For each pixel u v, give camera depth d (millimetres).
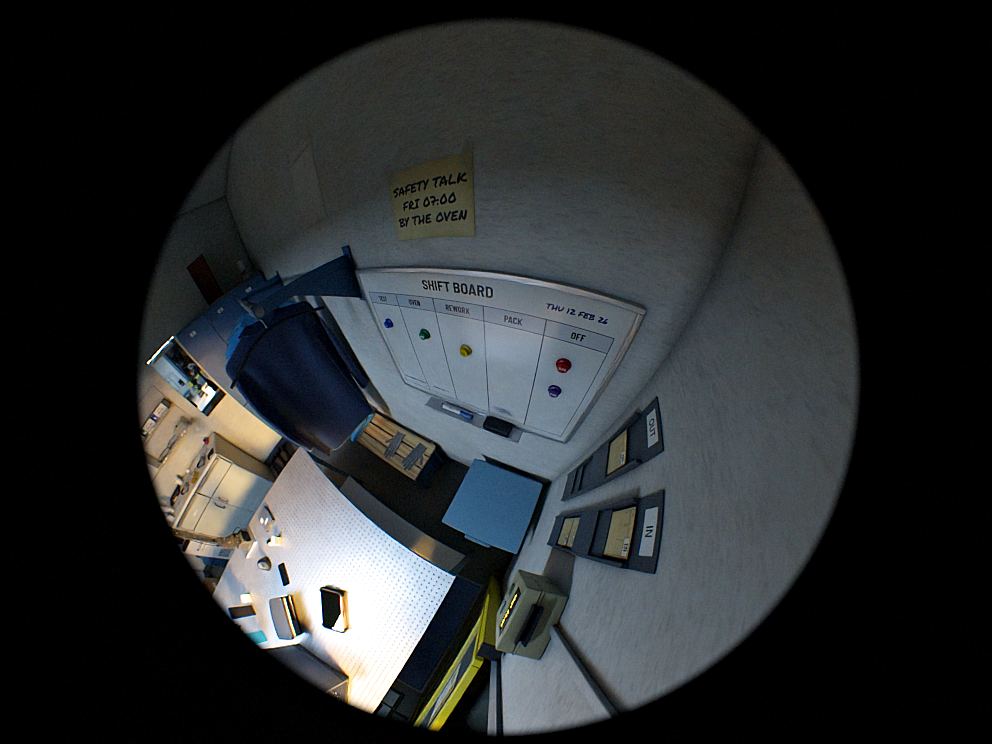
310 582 371
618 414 456
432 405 749
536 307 337
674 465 189
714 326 165
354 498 1185
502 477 1008
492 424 669
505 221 254
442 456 1702
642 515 202
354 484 1266
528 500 918
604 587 175
